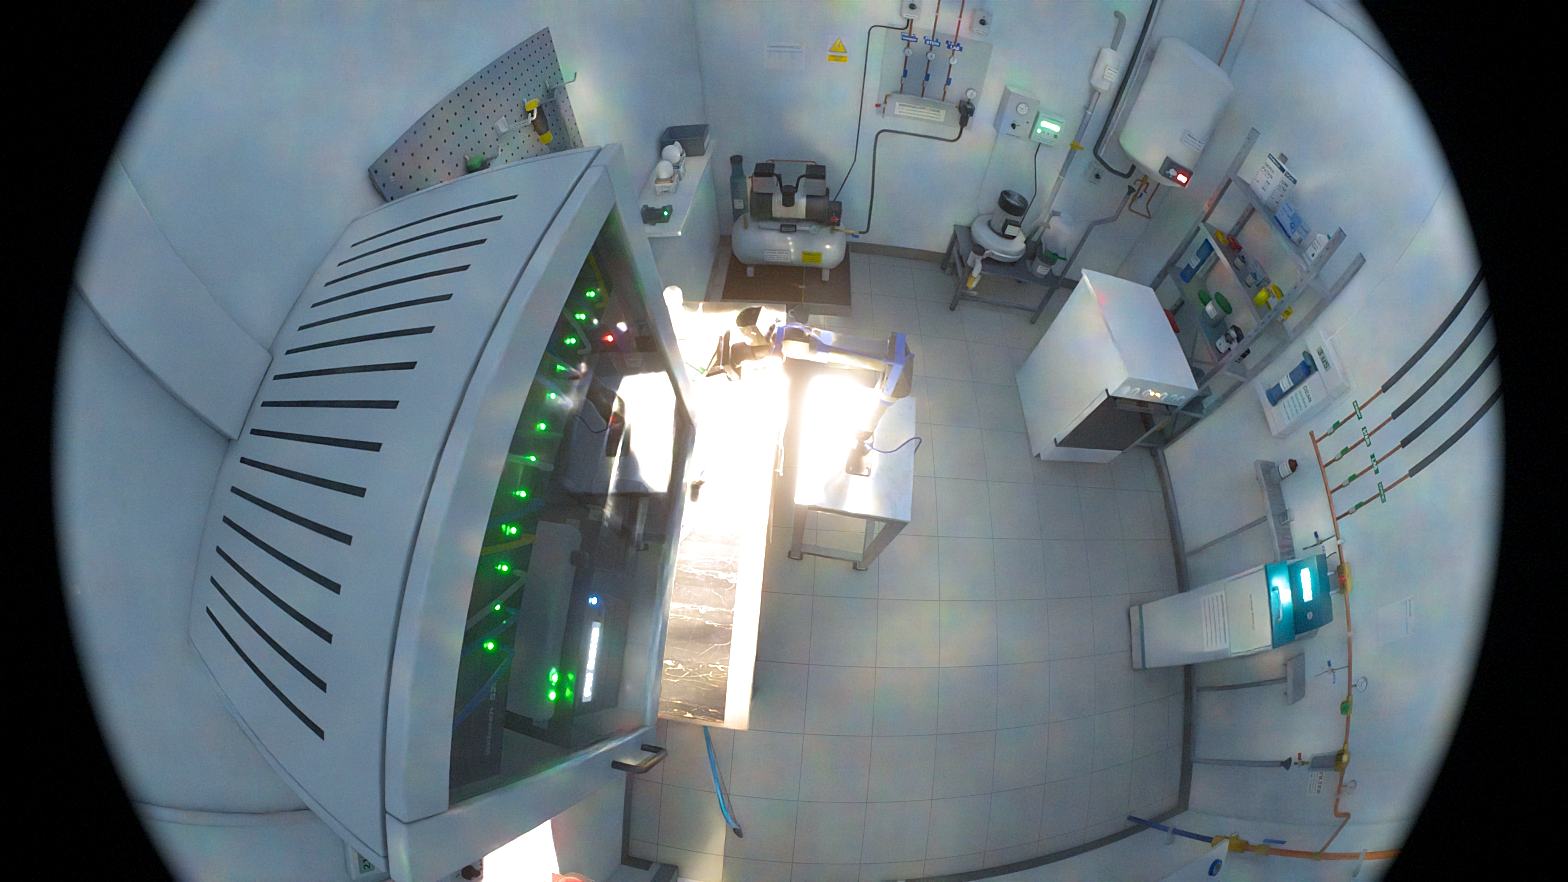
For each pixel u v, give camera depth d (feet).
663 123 4.667
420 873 0.358
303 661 0.462
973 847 4.479
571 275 0.958
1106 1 3.080
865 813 4.848
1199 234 5.121
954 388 7.635
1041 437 6.765
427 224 0.984
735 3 4.536
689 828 4.768
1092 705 5.226
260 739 0.356
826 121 6.436
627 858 4.434
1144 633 5.233
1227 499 4.892
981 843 4.493
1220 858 1.678
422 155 1.377
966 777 4.976
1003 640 5.799
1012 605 6.013
